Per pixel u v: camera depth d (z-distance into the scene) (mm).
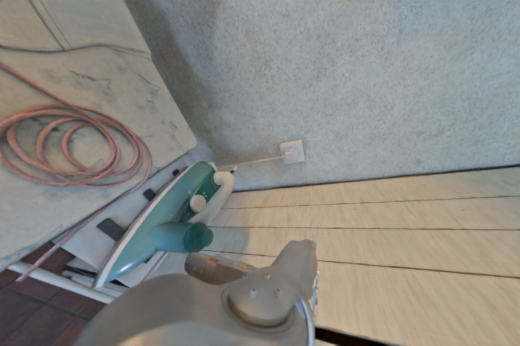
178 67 514
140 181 277
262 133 577
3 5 167
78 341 51
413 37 350
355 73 411
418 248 330
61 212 186
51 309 633
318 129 519
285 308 74
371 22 352
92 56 235
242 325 63
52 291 642
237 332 59
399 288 284
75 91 212
